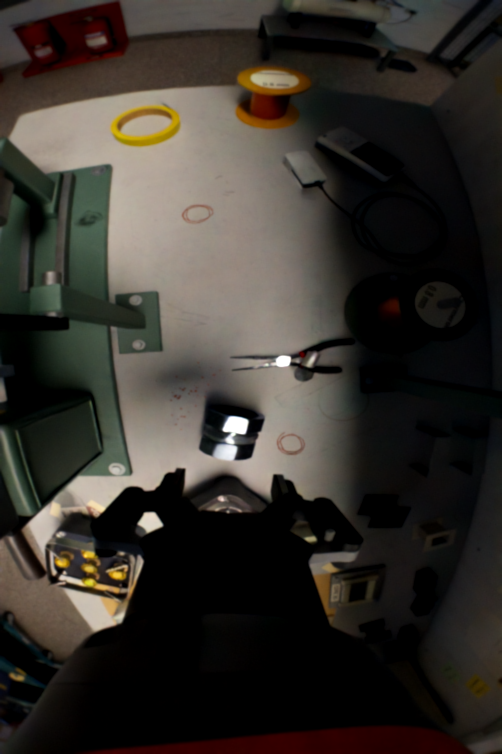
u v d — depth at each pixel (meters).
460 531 0.473
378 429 0.435
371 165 0.364
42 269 0.363
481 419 0.448
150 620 0.066
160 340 0.389
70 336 0.377
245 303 0.403
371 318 0.395
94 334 0.379
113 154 0.363
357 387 0.426
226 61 1.106
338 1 0.465
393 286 0.392
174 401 0.410
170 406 0.410
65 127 0.347
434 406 0.438
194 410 0.413
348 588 0.448
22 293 0.365
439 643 0.447
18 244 0.356
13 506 0.213
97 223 0.362
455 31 0.634
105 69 1.048
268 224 0.393
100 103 0.344
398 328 0.354
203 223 0.387
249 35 1.061
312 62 1.138
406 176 0.398
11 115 1.048
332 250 0.403
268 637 0.058
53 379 0.381
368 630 0.469
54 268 0.365
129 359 0.399
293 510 0.192
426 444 0.444
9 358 0.372
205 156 0.374
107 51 0.968
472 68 0.225
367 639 0.447
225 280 0.398
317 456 0.432
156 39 1.010
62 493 0.411
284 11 0.738
